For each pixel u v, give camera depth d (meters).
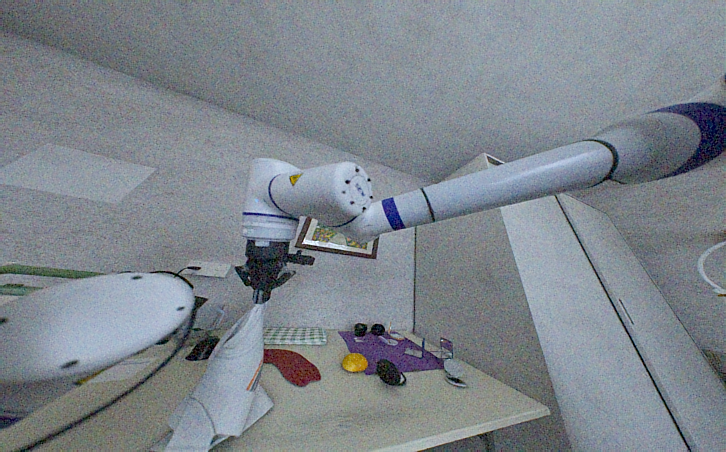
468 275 0.716
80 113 0.761
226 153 0.943
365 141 1.199
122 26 0.730
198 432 0.210
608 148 0.208
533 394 0.434
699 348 0.865
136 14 0.690
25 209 0.584
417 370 0.473
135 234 0.663
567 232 0.907
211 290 0.679
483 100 0.869
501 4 0.577
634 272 0.980
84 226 0.620
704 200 1.042
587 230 0.975
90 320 0.121
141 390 0.299
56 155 0.672
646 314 0.799
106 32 0.755
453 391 0.391
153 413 0.257
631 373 0.595
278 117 1.082
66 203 0.627
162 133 0.858
